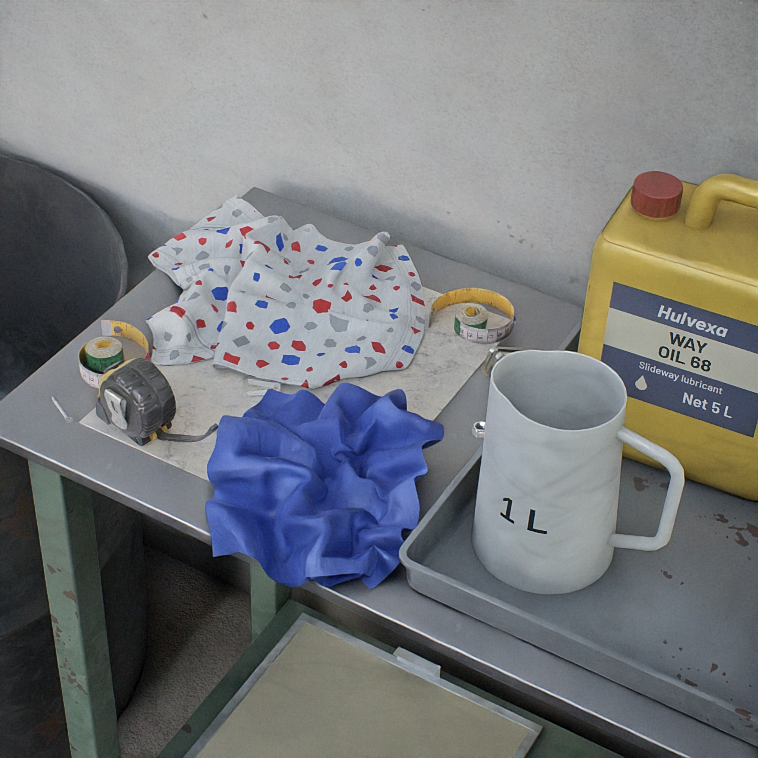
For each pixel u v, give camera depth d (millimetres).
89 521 1556
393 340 1539
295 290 1591
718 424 1356
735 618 1297
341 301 1578
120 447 1431
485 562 1327
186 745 1907
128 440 1437
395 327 1548
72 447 1429
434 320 1583
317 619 2051
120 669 2041
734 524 1378
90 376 1484
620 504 1392
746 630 1287
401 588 1315
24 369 2184
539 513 1260
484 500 1306
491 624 1282
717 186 1285
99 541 1862
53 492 1500
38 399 1476
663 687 1214
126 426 1420
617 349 1358
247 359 1514
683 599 1310
